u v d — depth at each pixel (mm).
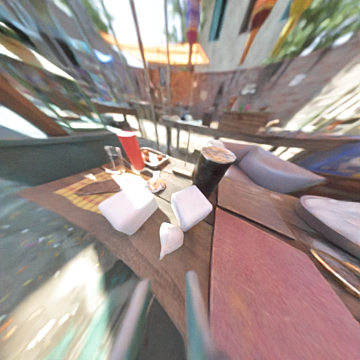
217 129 1229
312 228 299
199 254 207
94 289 617
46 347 545
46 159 352
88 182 336
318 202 304
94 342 536
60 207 268
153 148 2273
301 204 312
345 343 173
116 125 2383
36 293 632
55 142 344
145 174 402
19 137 309
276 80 3683
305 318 175
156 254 200
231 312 160
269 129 1090
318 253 254
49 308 599
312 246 262
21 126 364
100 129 469
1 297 640
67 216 251
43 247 756
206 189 273
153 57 4202
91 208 265
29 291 640
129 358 61
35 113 318
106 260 690
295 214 326
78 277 650
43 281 655
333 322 181
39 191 303
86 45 1996
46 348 543
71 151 384
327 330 174
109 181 331
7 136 305
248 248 217
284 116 4066
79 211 260
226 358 59
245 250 213
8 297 637
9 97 294
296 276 203
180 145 2649
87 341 539
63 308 593
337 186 1166
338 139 952
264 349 152
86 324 559
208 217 274
